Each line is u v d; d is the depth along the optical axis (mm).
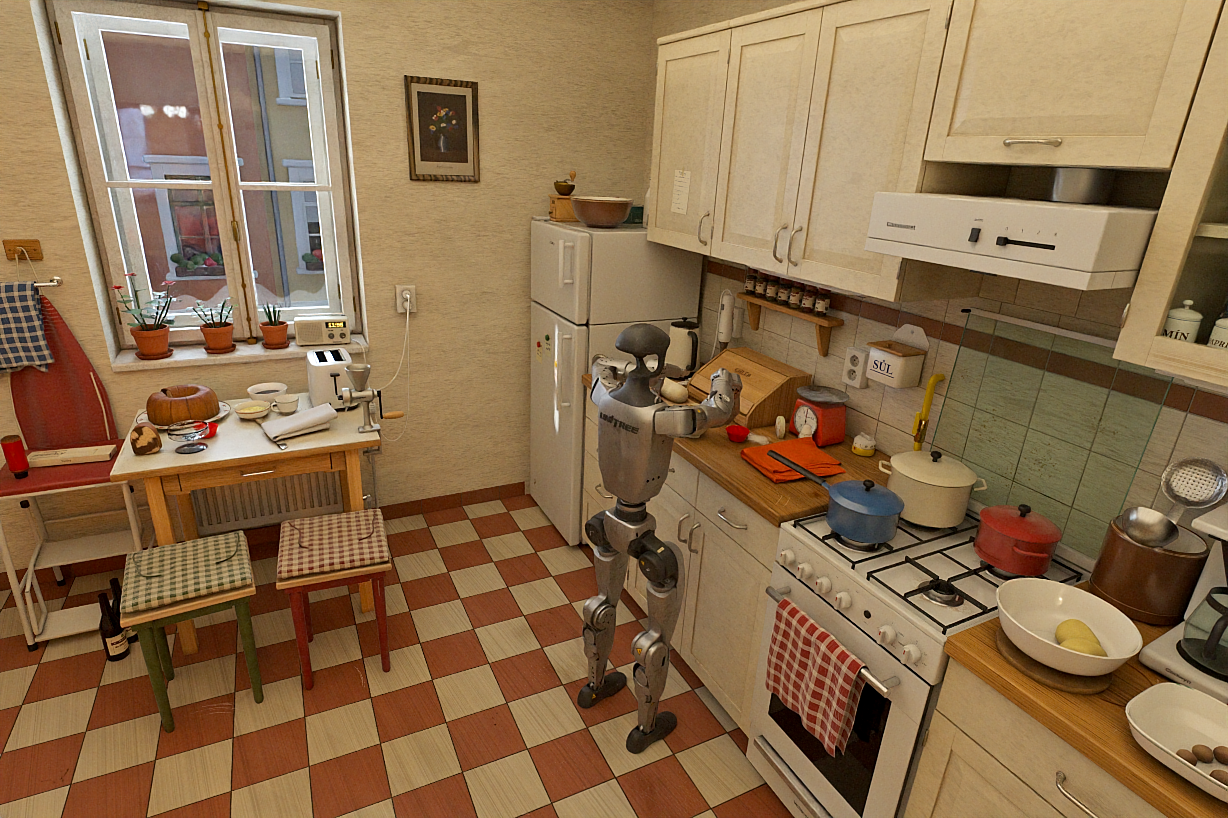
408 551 3025
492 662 2391
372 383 3020
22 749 1955
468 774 1952
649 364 2022
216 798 1841
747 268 2622
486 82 2805
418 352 3068
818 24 1737
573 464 2905
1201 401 1359
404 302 2910
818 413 2110
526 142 2963
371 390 2374
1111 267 1123
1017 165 1474
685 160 2358
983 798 1287
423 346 3069
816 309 2230
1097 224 1084
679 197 2418
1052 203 1286
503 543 3124
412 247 2898
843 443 2176
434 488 3335
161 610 1880
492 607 2679
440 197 2879
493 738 2078
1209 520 1130
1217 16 1022
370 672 2314
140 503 2755
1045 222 1157
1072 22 1204
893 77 1555
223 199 2653
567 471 2962
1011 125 1327
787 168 1912
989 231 1250
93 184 2463
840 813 1627
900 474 1695
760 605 1864
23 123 2204
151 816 1784
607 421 1782
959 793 1336
